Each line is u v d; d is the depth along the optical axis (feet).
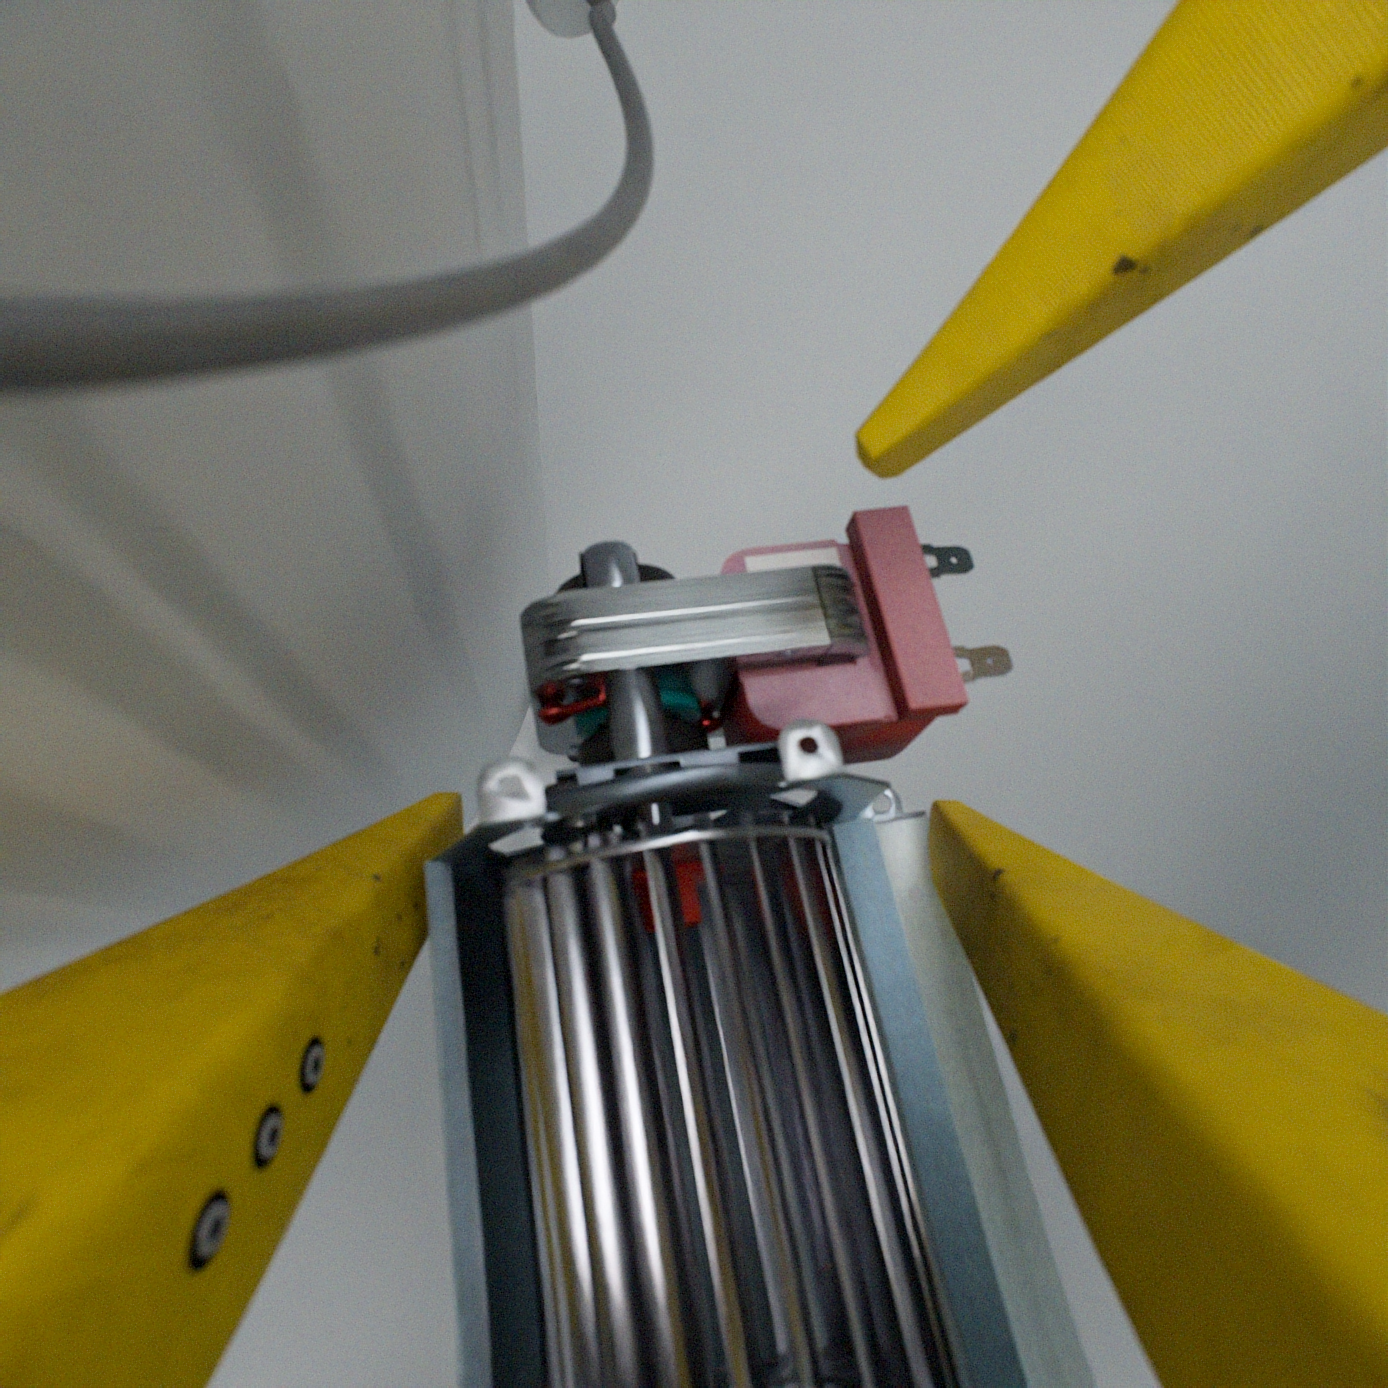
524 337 0.509
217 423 0.251
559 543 0.922
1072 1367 0.384
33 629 0.240
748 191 1.094
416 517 0.399
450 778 0.677
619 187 0.286
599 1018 0.343
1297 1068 0.234
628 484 0.951
